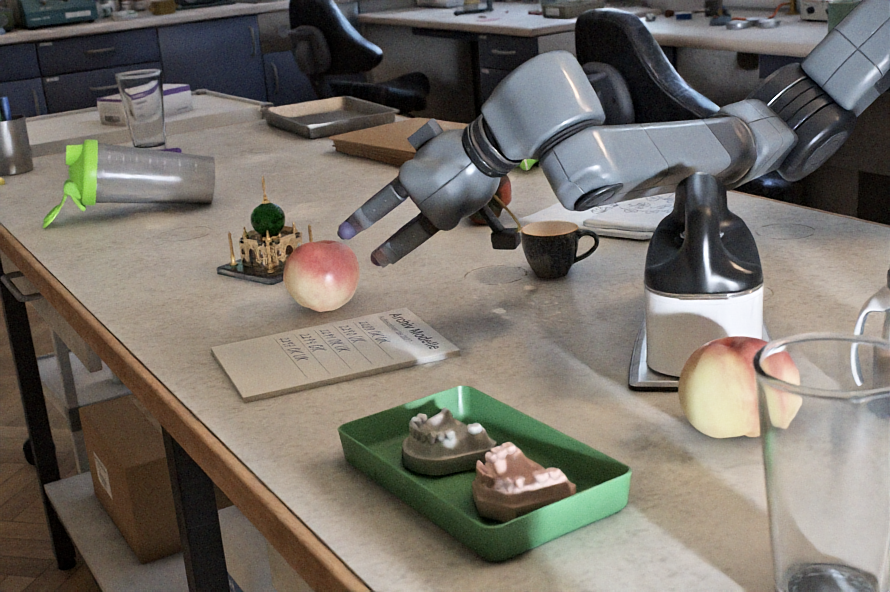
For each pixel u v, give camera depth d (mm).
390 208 1149
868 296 1178
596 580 732
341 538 808
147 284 1430
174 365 1156
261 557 1631
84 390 2729
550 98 1037
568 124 1036
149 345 1218
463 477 875
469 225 1567
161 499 2063
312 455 936
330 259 1240
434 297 1290
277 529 854
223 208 1780
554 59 1047
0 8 5215
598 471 837
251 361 1132
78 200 1752
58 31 5111
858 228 1405
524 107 1049
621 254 1385
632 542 771
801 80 1335
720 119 1233
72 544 2481
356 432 923
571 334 1146
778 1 4104
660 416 952
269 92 5669
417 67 5975
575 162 1034
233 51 5534
